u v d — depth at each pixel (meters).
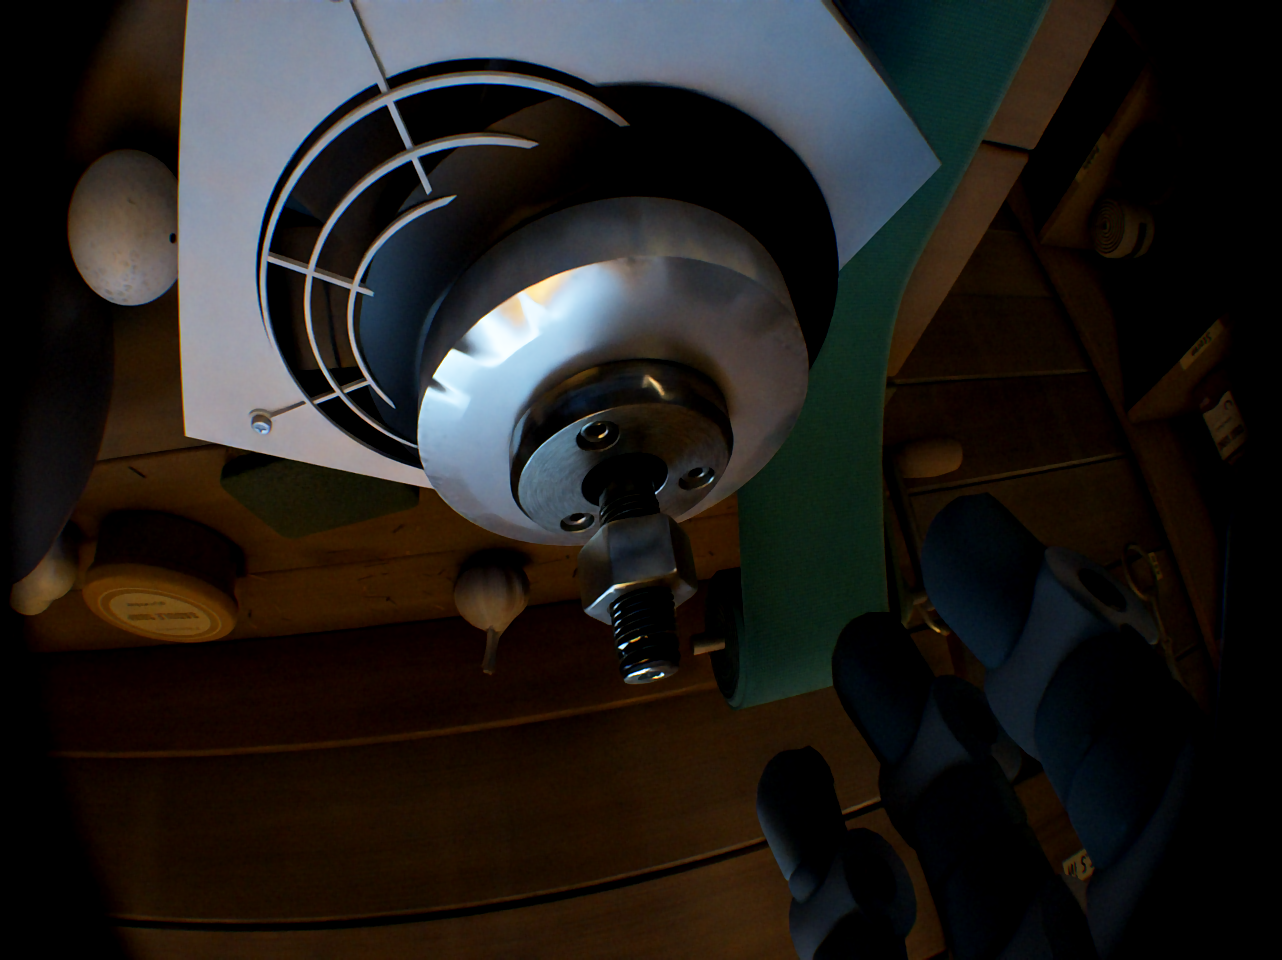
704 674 0.542
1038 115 0.208
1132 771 0.060
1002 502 0.703
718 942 0.464
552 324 0.106
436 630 0.528
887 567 0.342
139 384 0.230
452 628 0.531
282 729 0.469
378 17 0.077
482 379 0.114
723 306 0.111
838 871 0.117
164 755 0.448
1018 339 0.842
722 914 0.474
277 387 0.133
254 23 0.072
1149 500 0.747
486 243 0.108
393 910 0.442
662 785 0.517
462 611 0.431
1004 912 0.081
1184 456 0.764
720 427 0.129
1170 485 0.730
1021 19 0.172
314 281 0.128
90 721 0.434
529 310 0.103
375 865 0.455
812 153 0.111
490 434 0.129
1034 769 0.554
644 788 0.514
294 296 0.128
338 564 0.414
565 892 0.474
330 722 0.479
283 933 0.418
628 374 0.116
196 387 0.126
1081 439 0.773
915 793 0.111
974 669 0.598
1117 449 0.779
